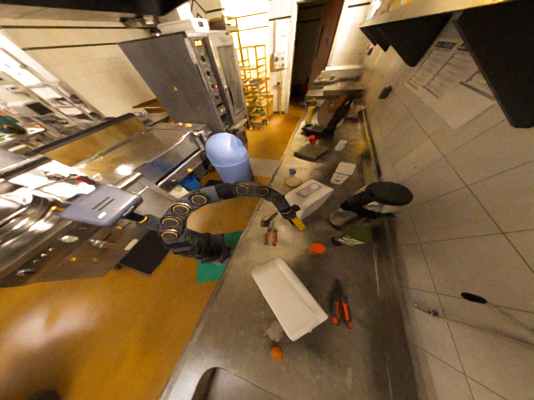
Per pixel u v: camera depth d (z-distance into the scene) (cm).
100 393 94.9
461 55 53.3
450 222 40.3
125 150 155.3
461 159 42.5
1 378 103.7
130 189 127.5
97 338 113.9
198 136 179.2
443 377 32.2
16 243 83.6
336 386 40.0
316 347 45.3
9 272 78.5
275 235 69.9
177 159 169.2
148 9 130.6
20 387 99.9
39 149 118.8
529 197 28.1
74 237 99.9
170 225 32.2
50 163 124.4
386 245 56.6
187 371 44.3
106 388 96.1
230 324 50.8
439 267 39.6
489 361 26.9
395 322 43.3
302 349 45.2
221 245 67.0
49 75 289.3
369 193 43.8
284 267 43.8
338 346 45.0
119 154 150.0
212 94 155.4
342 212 59.9
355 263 60.4
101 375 100.3
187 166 182.3
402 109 81.4
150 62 137.6
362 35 247.3
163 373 98.3
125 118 164.5
